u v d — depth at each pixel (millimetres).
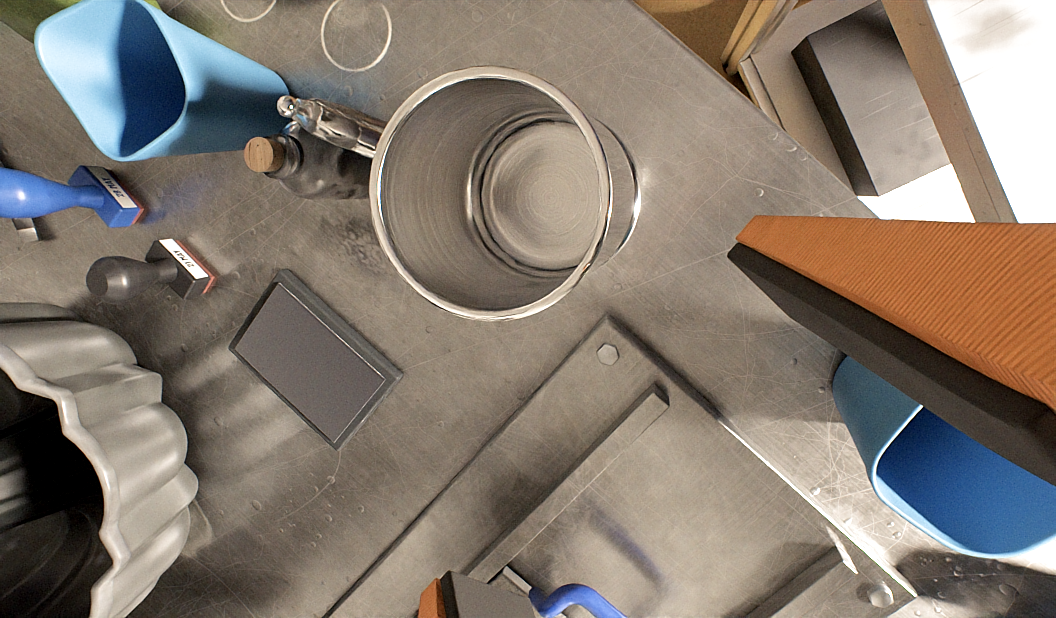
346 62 326
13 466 354
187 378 390
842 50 787
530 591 336
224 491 402
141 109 284
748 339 310
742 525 314
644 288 316
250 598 417
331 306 357
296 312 349
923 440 272
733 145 294
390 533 379
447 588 63
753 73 918
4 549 431
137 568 333
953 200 1010
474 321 339
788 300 54
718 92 291
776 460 319
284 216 352
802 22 879
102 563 420
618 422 307
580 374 317
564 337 330
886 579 303
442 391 352
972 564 307
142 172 368
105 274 300
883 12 767
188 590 429
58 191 325
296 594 406
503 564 331
